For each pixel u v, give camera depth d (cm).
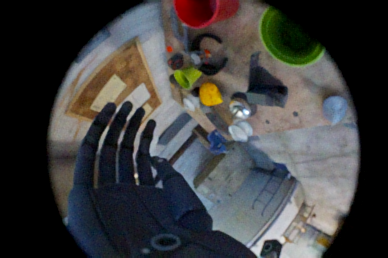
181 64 33.1
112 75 20.4
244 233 159.5
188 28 15.8
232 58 19.6
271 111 25.5
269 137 152.0
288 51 7.4
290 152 129.5
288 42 7.0
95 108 22.8
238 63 19.9
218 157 286.6
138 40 16.4
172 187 6.4
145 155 10.0
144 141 10.1
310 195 137.8
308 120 16.1
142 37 16.9
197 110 69.3
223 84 31.6
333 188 67.3
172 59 28.2
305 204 178.4
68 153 17.3
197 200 5.7
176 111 129.2
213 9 7.8
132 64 24.3
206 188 247.9
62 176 11.1
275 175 211.3
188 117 204.0
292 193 147.3
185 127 304.3
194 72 29.9
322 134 59.8
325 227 117.1
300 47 6.1
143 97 49.0
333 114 7.2
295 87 13.6
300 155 112.1
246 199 238.2
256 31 9.2
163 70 44.0
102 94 22.1
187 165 308.0
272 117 27.0
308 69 8.1
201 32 15.9
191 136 198.7
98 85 17.8
